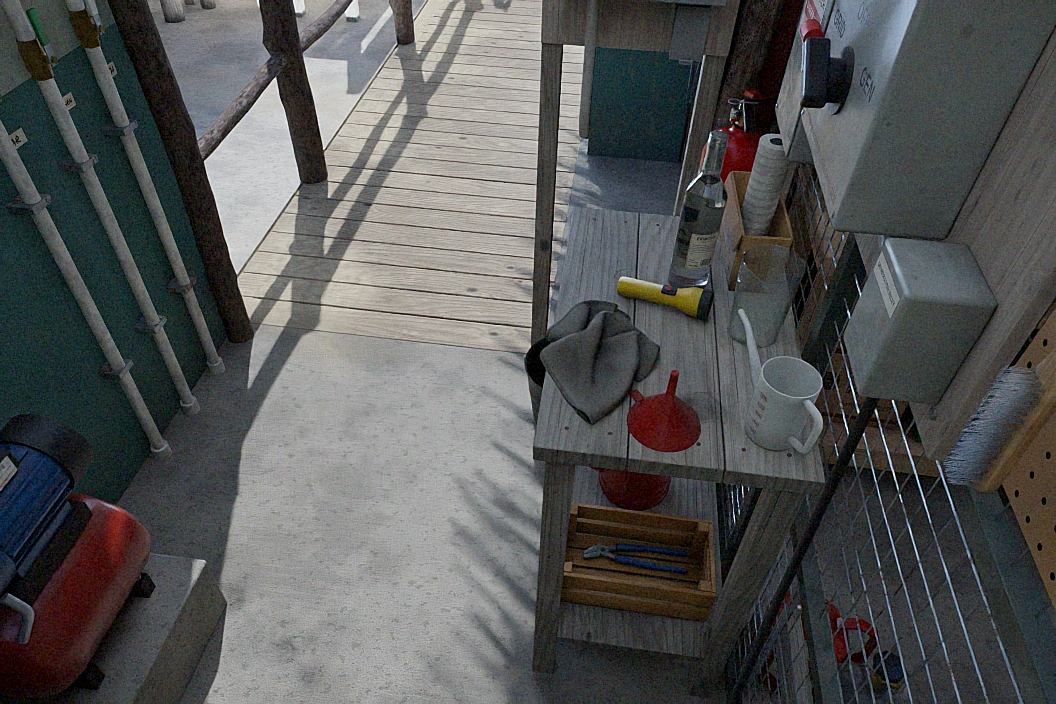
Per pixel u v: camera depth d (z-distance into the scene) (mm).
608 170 3464
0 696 1387
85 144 1792
